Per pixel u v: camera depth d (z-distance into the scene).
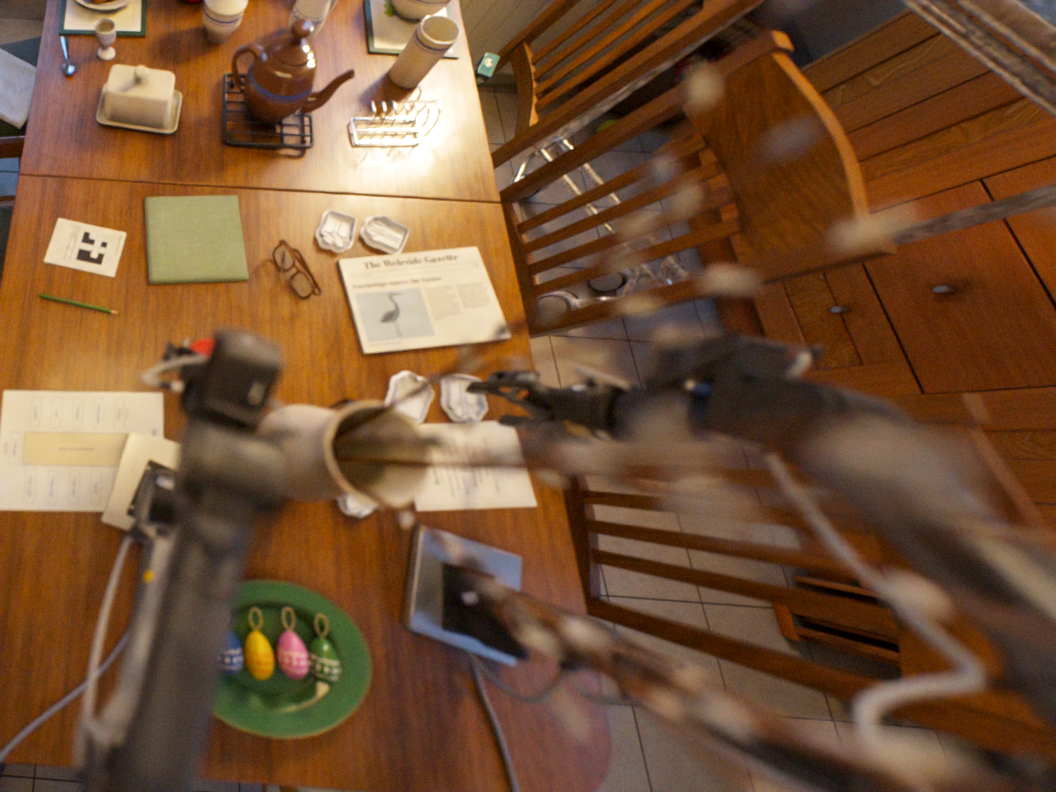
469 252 0.709
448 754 0.521
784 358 0.358
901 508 0.067
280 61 0.658
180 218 0.728
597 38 1.546
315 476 0.419
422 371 0.658
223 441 0.249
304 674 0.510
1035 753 0.382
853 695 0.470
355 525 0.595
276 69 0.664
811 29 1.550
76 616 0.562
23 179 0.754
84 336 0.672
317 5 0.764
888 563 0.480
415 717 0.532
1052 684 0.207
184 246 0.712
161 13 0.868
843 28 1.478
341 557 0.583
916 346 1.090
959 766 0.111
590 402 0.448
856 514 0.073
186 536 0.247
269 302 0.689
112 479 0.610
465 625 0.526
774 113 0.580
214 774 0.515
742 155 0.613
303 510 0.600
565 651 0.396
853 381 1.181
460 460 0.619
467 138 0.782
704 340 0.385
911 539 0.255
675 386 0.394
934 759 0.113
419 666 0.547
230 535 0.235
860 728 0.236
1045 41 0.646
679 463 0.131
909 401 0.461
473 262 0.704
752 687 1.185
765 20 0.141
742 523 0.089
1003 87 1.001
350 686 0.525
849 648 1.124
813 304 1.263
